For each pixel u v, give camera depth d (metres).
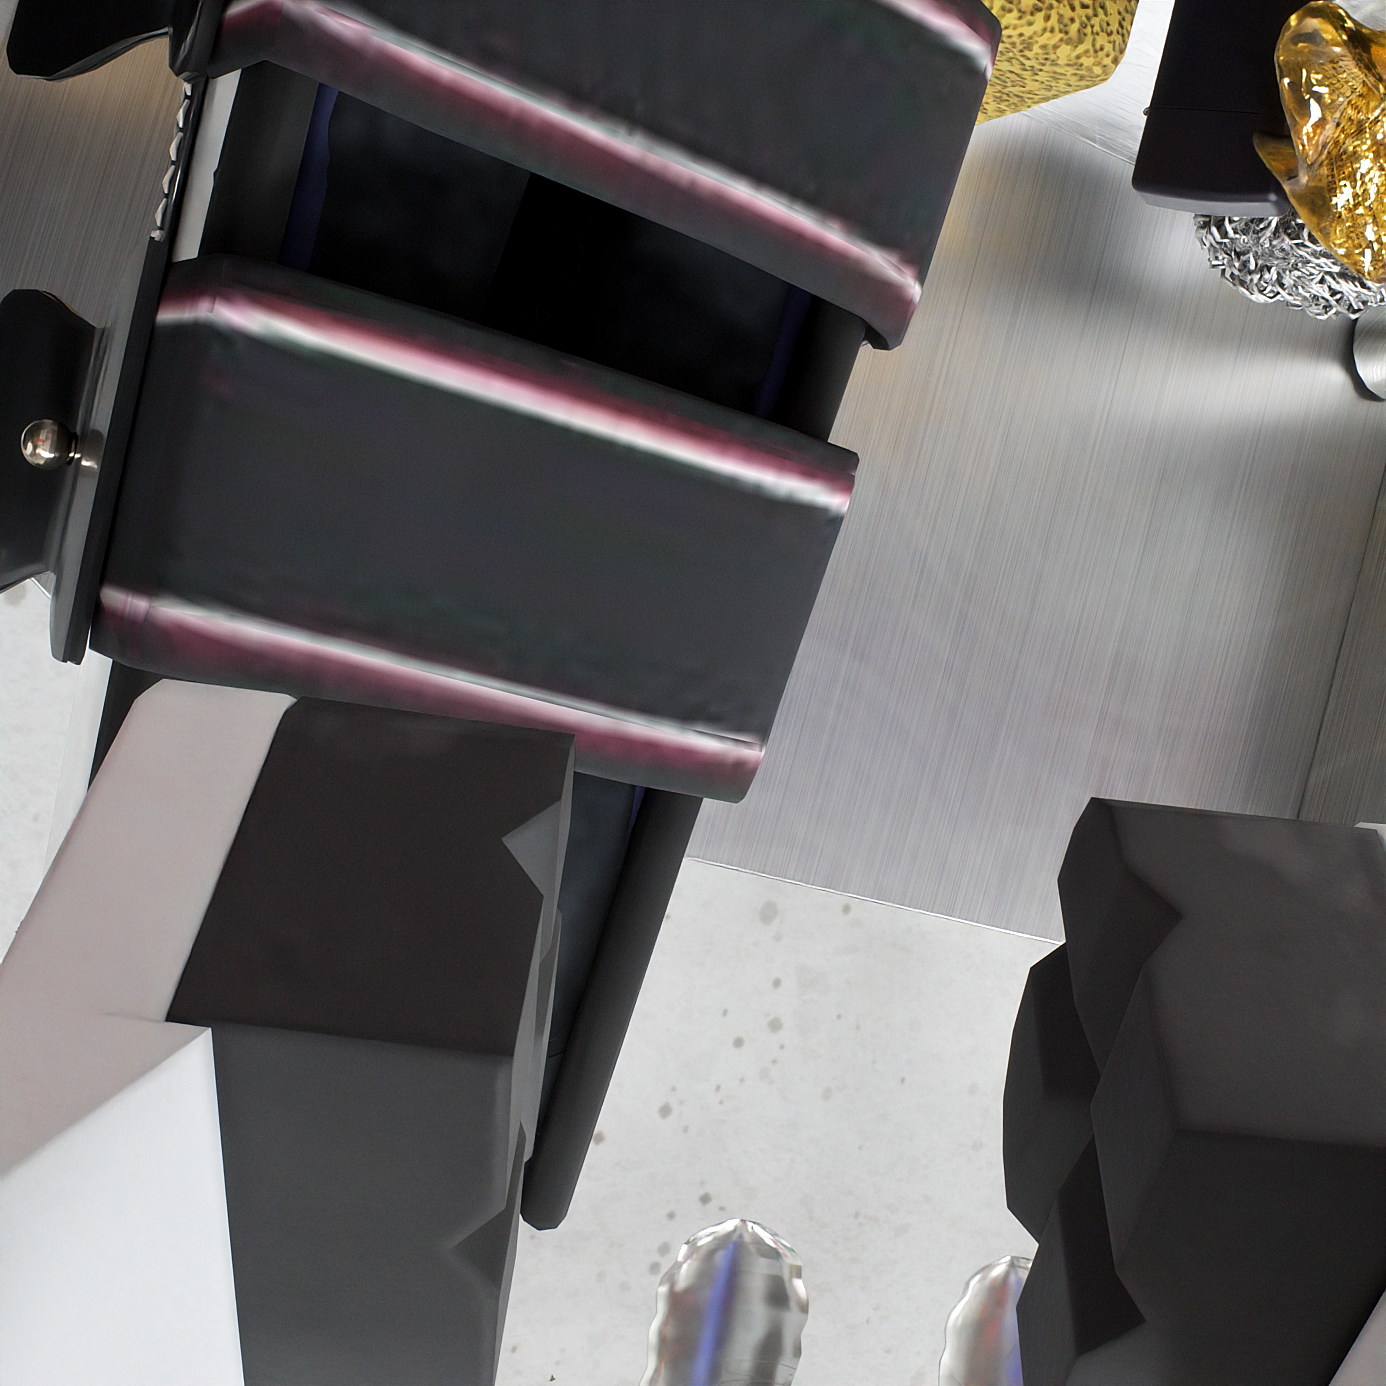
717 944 0.586
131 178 0.462
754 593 0.184
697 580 0.180
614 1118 0.578
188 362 0.163
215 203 0.171
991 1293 0.466
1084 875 0.062
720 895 0.585
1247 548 0.599
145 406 0.171
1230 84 0.420
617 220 0.191
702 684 0.182
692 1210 0.591
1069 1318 0.056
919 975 0.615
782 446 0.183
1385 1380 0.052
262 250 0.169
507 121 0.168
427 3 0.164
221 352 0.162
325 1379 0.058
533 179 0.241
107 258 0.461
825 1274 0.611
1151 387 0.580
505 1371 0.572
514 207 0.186
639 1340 0.588
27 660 0.502
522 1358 0.574
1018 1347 0.467
